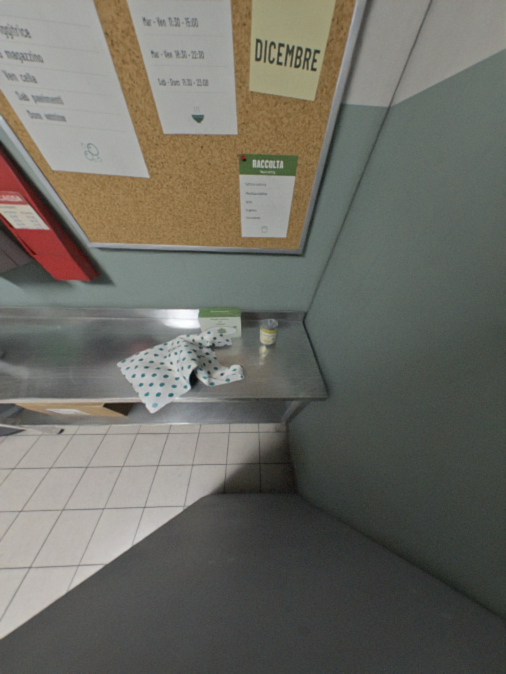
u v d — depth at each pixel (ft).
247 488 3.169
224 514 1.808
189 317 2.530
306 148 1.219
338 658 0.456
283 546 1.081
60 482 3.134
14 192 1.339
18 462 3.323
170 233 1.649
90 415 3.075
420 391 0.896
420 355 0.899
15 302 2.372
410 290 0.960
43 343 2.101
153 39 0.898
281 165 1.284
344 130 1.193
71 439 3.637
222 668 0.439
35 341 2.120
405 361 0.984
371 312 1.264
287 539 1.180
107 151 1.213
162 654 0.475
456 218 0.750
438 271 0.818
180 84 1.005
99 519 2.824
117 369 1.866
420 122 0.916
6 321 2.372
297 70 0.975
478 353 0.672
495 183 0.632
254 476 3.300
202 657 0.466
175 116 1.097
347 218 1.596
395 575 0.784
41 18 0.851
